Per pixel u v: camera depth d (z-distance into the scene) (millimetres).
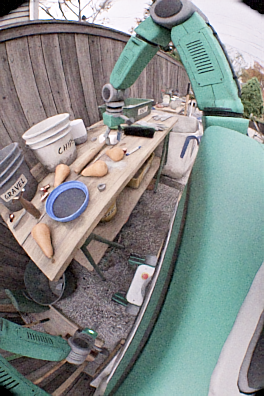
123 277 974
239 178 58
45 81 429
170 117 1006
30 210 372
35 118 533
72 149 572
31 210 376
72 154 584
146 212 1345
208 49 81
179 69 2159
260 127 2326
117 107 373
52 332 581
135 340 70
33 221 410
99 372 318
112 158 554
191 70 135
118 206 1042
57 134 441
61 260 329
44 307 683
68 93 633
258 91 2813
